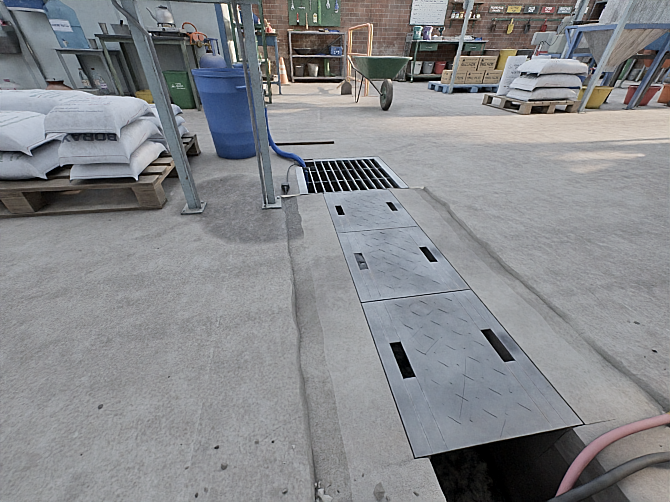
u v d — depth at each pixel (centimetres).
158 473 56.9
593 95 404.3
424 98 496.2
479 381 73.4
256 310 91.7
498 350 85.5
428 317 90.6
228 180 181.1
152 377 73.0
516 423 65.5
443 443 61.9
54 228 131.0
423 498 54.5
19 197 133.9
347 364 76.8
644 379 74.7
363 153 232.1
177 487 55.1
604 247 124.0
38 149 143.7
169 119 122.6
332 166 221.2
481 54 711.6
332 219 142.1
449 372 75.3
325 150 237.7
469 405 68.5
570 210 152.3
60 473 57.0
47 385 71.3
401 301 96.2
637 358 79.6
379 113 377.4
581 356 80.5
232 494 54.3
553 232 133.7
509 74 404.8
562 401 69.8
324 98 483.9
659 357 80.1
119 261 111.8
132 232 129.1
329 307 93.9
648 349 82.1
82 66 365.2
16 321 87.4
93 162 131.3
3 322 87.1
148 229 131.4
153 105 193.5
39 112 161.9
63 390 70.3
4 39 327.8
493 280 106.2
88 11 341.3
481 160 220.2
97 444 60.9
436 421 65.4
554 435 69.3
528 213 149.1
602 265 113.6
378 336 84.4
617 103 453.9
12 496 54.3
